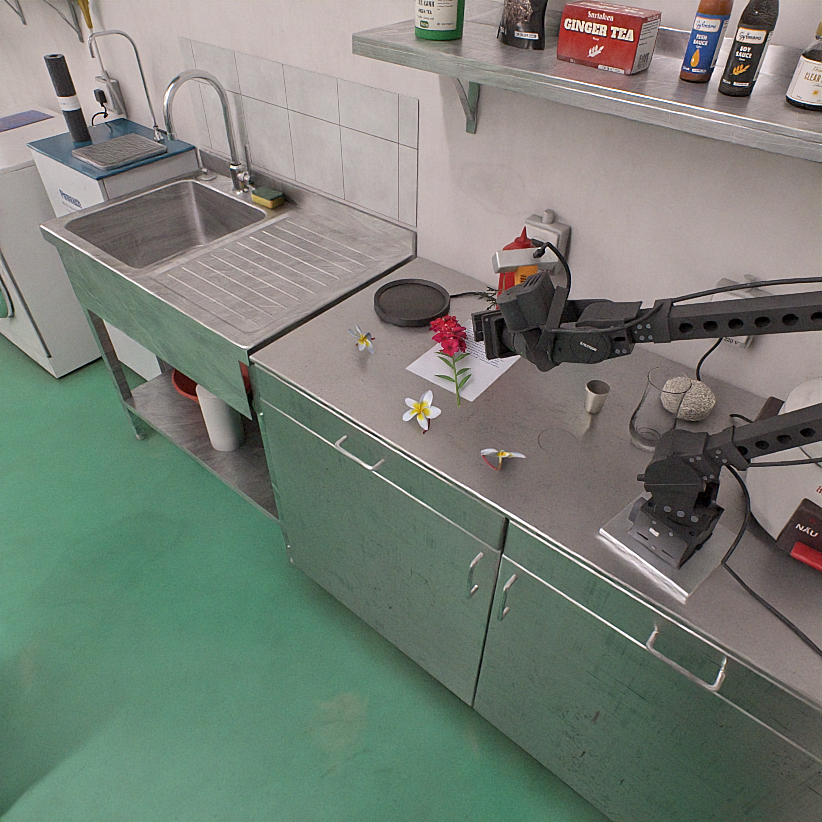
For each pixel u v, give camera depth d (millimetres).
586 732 1246
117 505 2123
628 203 1234
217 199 1982
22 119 2452
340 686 1677
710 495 927
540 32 1060
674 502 891
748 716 911
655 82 938
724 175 1096
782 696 844
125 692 1659
